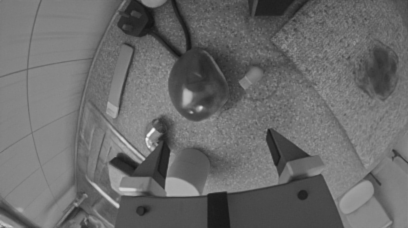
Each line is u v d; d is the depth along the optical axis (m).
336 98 0.181
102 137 0.274
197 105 0.161
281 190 0.074
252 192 0.075
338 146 0.219
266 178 0.260
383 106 0.169
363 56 0.149
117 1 0.154
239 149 0.241
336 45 0.153
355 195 0.842
